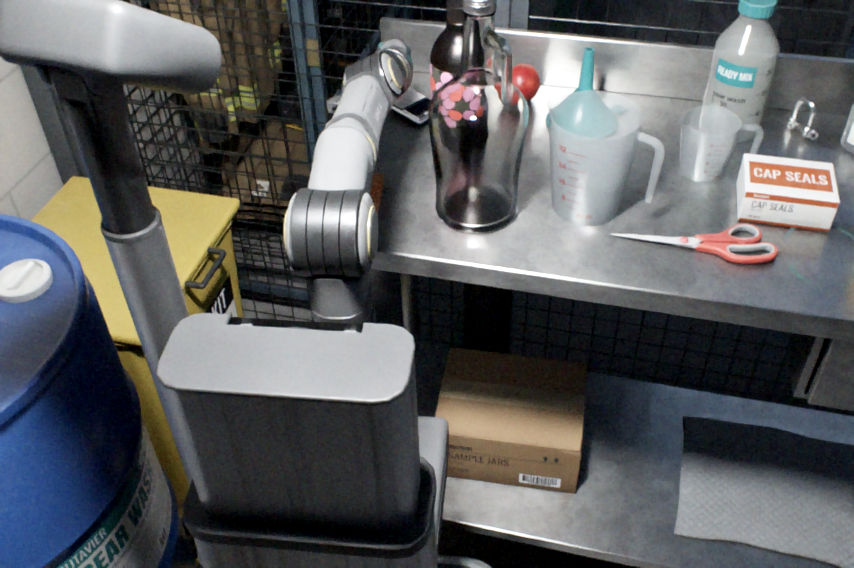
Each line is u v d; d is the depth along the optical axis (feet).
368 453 2.310
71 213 5.767
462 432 5.194
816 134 4.284
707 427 5.688
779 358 7.246
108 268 5.333
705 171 4.012
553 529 5.167
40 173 6.124
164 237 2.505
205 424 2.305
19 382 3.364
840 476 5.383
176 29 2.119
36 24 2.037
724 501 5.269
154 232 2.444
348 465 2.355
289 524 2.584
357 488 2.422
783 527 5.122
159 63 2.086
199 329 2.371
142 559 4.258
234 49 6.991
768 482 5.363
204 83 2.278
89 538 3.812
